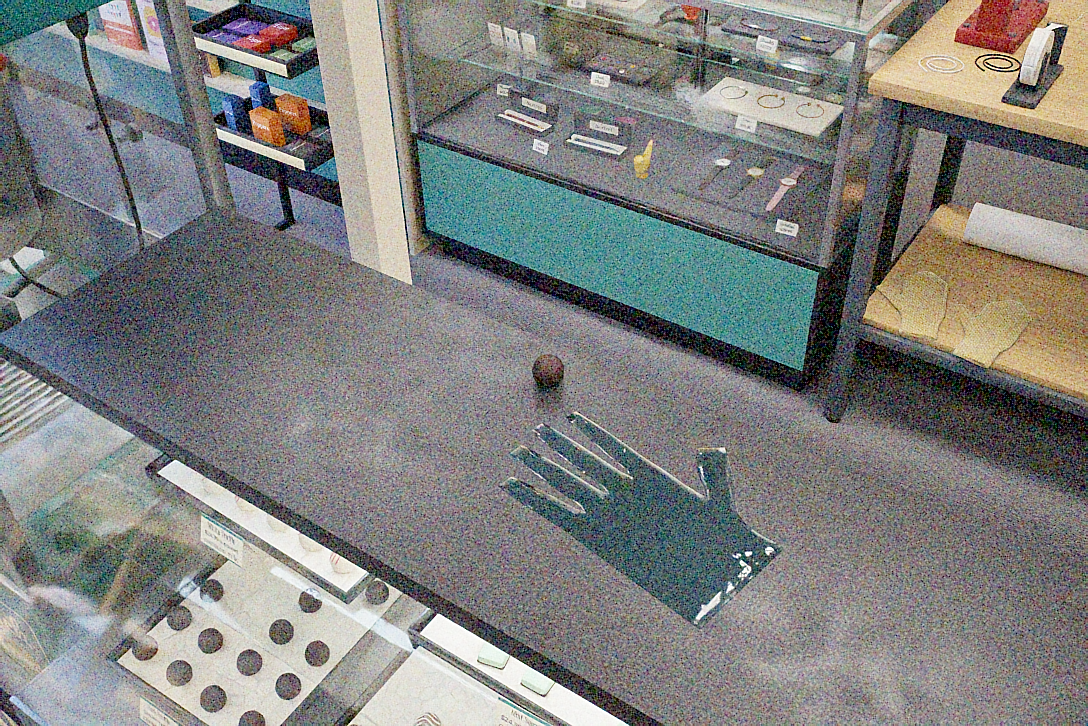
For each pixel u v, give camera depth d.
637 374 2.810
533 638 0.754
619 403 0.939
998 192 3.441
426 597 0.798
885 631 0.750
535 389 0.957
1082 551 2.318
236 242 1.154
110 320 1.054
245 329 1.036
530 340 1.010
